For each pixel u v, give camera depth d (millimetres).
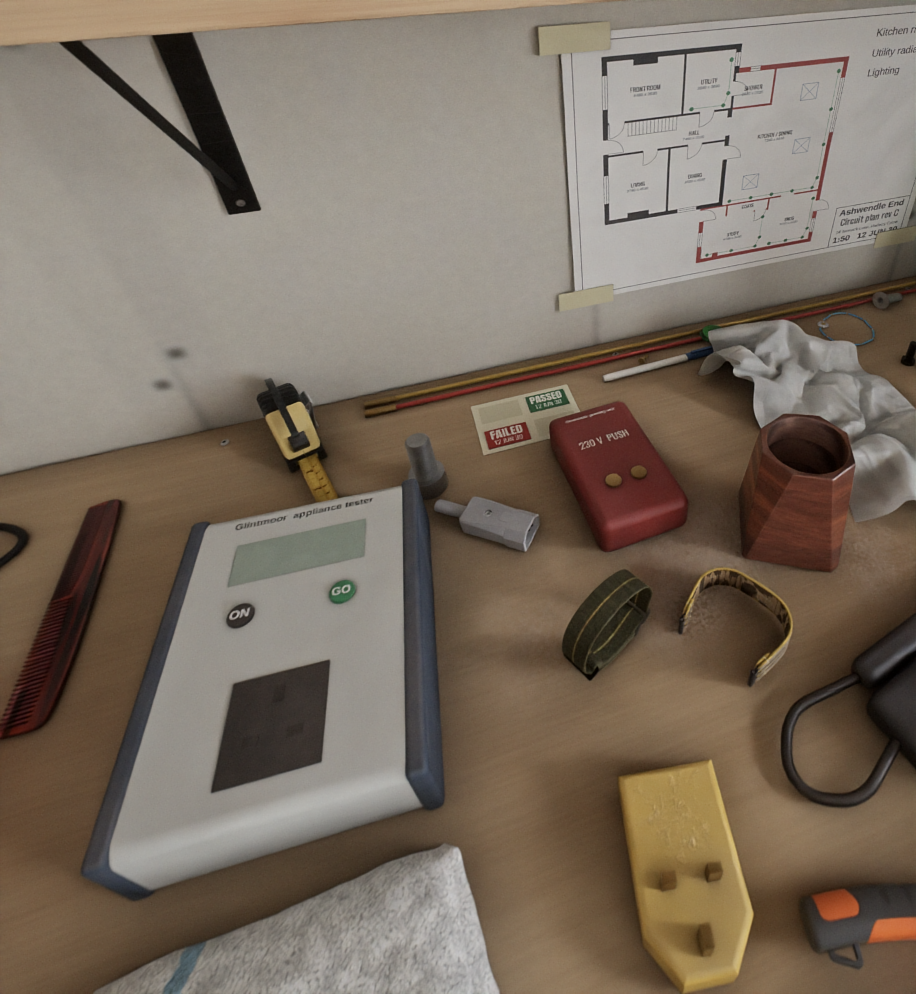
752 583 440
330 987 272
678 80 561
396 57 480
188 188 486
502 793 356
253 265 537
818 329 727
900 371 660
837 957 289
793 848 333
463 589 462
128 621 448
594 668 395
